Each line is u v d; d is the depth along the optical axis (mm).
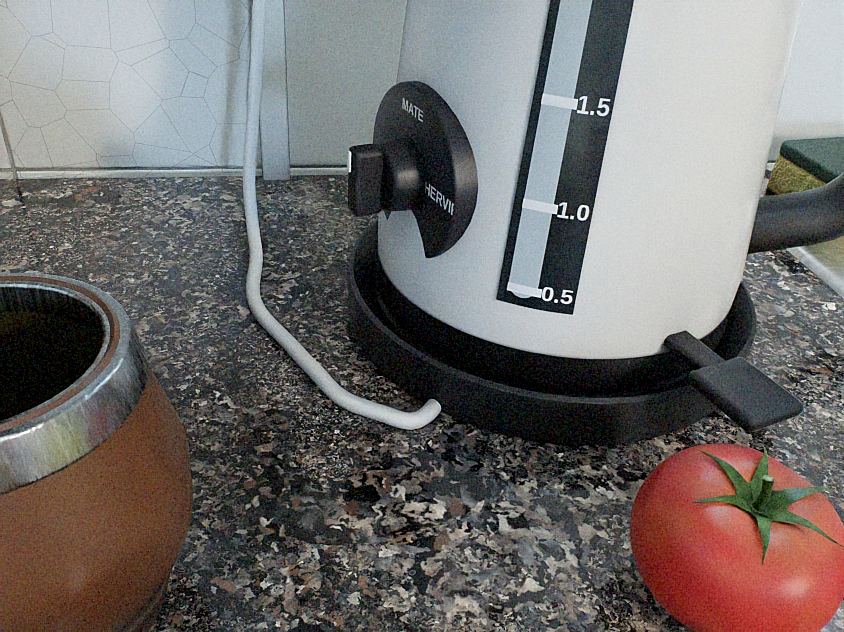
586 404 268
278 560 230
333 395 287
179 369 301
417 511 250
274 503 248
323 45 431
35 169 441
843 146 471
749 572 190
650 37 218
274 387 296
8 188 419
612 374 276
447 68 249
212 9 409
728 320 329
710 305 279
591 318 262
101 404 157
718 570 191
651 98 227
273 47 409
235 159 459
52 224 390
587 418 272
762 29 229
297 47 429
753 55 231
